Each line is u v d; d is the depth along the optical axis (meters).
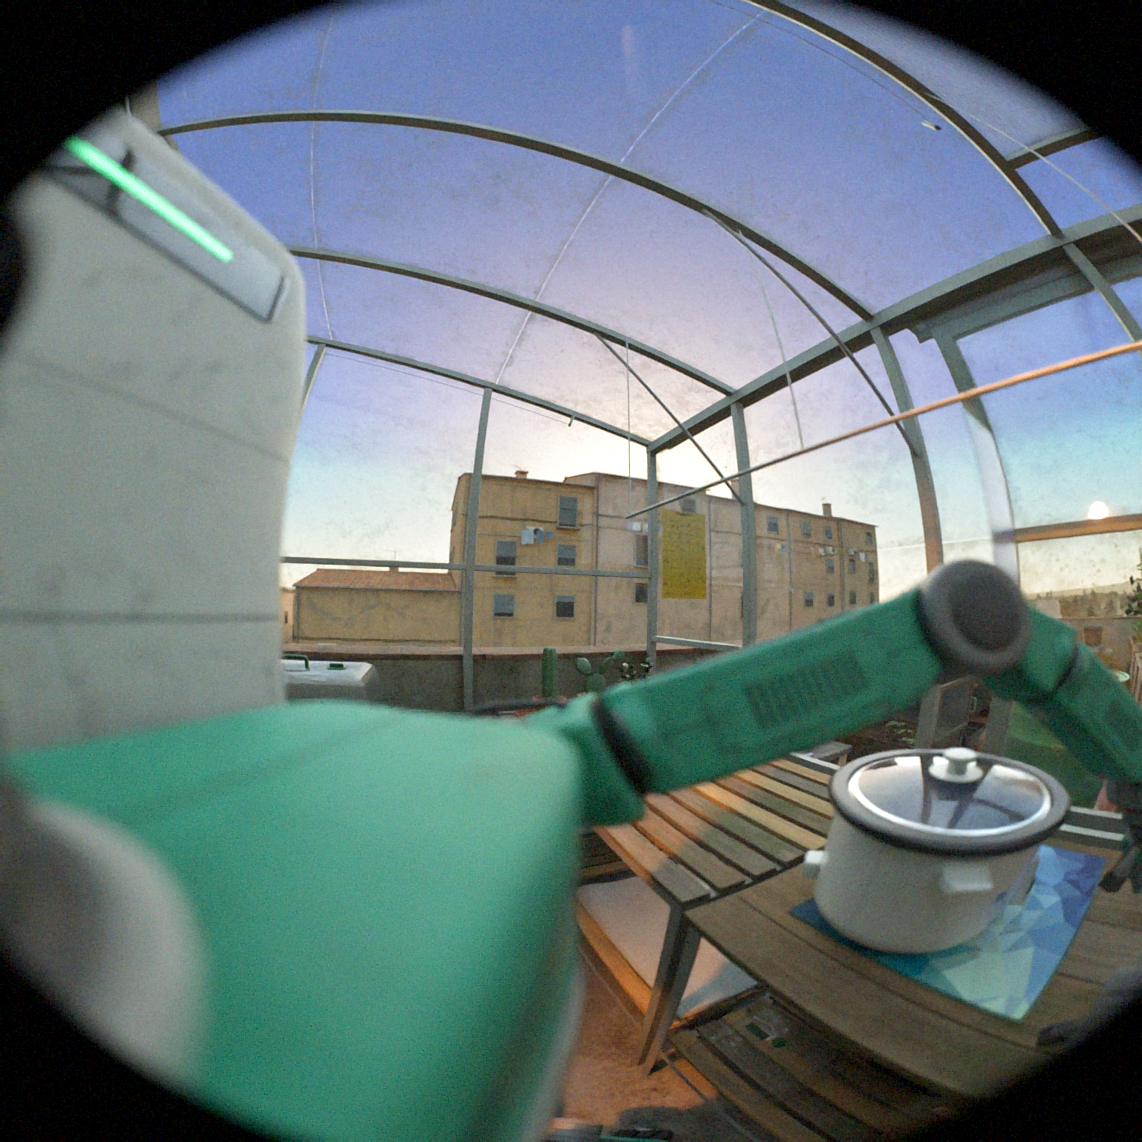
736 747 0.219
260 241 0.147
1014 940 0.144
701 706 0.235
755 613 1.168
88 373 0.077
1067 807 0.179
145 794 0.053
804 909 0.343
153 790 0.056
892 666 0.219
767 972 0.240
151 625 0.126
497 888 0.056
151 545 0.128
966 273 0.440
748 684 0.234
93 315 0.065
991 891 0.172
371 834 0.066
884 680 0.217
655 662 1.665
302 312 0.216
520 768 0.113
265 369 0.191
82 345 0.068
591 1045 0.421
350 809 0.075
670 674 0.249
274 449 0.210
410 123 0.316
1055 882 0.199
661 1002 0.375
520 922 0.051
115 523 0.108
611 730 0.231
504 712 1.434
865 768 0.401
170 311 0.108
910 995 0.139
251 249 0.142
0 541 0.053
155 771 0.065
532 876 0.064
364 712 0.159
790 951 0.269
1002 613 0.201
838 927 0.259
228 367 0.161
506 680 1.477
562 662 1.559
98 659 0.096
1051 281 0.317
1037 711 0.210
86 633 0.092
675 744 0.228
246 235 0.133
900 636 0.227
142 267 0.077
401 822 0.073
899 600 0.236
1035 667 0.194
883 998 0.150
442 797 0.089
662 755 0.219
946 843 0.206
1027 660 0.198
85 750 0.058
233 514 0.180
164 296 0.100
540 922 0.060
